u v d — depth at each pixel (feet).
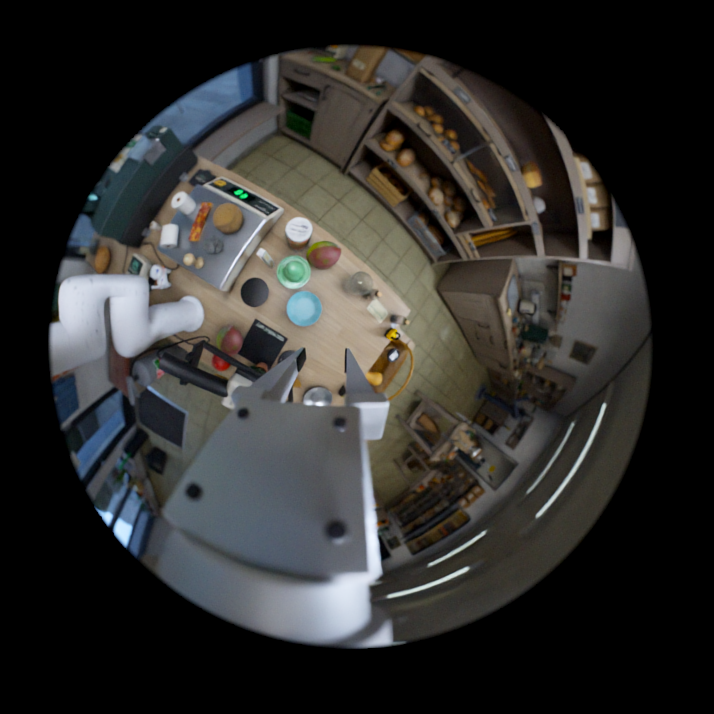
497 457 12.862
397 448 8.715
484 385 10.696
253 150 2.149
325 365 2.019
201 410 4.132
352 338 2.033
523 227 2.122
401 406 7.355
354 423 0.207
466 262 4.984
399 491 12.779
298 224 1.108
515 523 2.338
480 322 5.216
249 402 0.227
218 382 0.704
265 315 1.593
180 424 3.845
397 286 5.329
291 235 1.127
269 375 0.374
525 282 3.515
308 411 0.225
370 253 4.651
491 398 9.722
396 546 9.237
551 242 1.514
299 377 1.947
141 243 0.641
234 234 0.979
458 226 3.446
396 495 13.108
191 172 0.620
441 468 7.625
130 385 1.305
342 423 0.199
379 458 8.433
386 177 3.308
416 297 5.740
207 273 0.996
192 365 0.628
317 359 1.958
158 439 3.456
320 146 2.461
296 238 1.149
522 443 7.876
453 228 3.486
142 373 1.648
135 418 2.773
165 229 0.576
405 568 6.157
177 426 3.799
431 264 5.486
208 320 1.360
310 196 3.453
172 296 1.093
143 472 2.745
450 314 6.694
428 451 5.174
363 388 0.340
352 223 4.147
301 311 1.708
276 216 1.188
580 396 3.252
